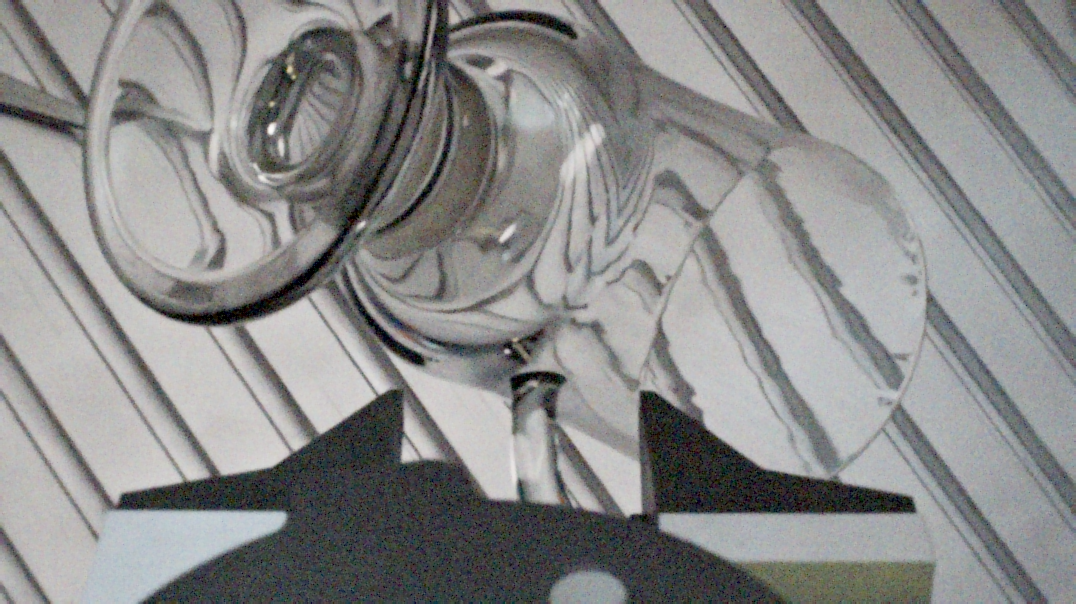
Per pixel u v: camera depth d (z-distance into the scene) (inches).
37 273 25.81
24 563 24.80
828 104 27.83
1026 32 29.07
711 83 27.70
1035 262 27.57
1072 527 26.64
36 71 27.05
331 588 6.46
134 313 25.83
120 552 10.99
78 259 25.93
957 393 26.90
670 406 13.34
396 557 6.59
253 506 11.54
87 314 26.23
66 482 25.59
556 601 6.39
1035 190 27.88
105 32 26.83
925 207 27.59
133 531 11.16
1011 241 27.61
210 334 25.89
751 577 6.44
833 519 11.27
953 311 27.22
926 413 26.77
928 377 26.91
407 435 25.88
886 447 26.57
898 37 28.25
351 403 25.85
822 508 11.53
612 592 6.42
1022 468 26.73
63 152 26.30
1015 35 28.50
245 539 11.10
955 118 28.02
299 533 6.72
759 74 27.88
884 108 28.22
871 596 11.06
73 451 25.31
